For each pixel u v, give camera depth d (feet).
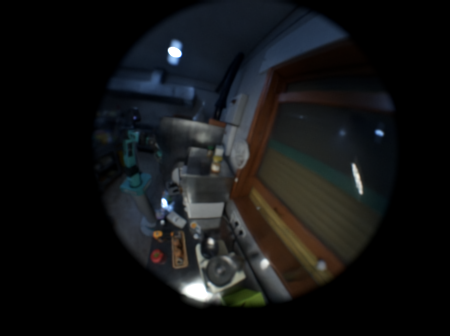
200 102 9.992
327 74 0.759
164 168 2.835
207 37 2.274
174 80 6.959
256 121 1.882
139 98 5.039
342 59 0.423
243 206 2.125
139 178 1.535
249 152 1.927
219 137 3.630
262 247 1.059
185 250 0.922
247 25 1.582
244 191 2.438
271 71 1.557
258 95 2.008
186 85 8.087
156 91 4.652
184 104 8.672
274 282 0.526
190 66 5.292
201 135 3.251
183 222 1.577
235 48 3.203
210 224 1.963
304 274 0.465
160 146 2.513
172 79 6.756
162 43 1.881
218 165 1.915
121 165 2.611
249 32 1.952
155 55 2.671
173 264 0.545
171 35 1.578
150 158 6.204
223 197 2.022
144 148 6.255
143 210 1.552
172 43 2.153
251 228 1.492
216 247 1.207
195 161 1.965
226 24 1.563
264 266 0.849
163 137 2.486
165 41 1.823
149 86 4.034
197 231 1.443
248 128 2.217
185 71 6.167
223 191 1.947
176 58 3.744
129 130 1.001
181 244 0.996
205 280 0.432
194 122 2.929
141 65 3.155
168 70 5.393
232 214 2.184
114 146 1.992
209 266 0.613
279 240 1.231
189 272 0.568
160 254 0.556
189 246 1.092
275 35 1.450
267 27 1.530
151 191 3.531
